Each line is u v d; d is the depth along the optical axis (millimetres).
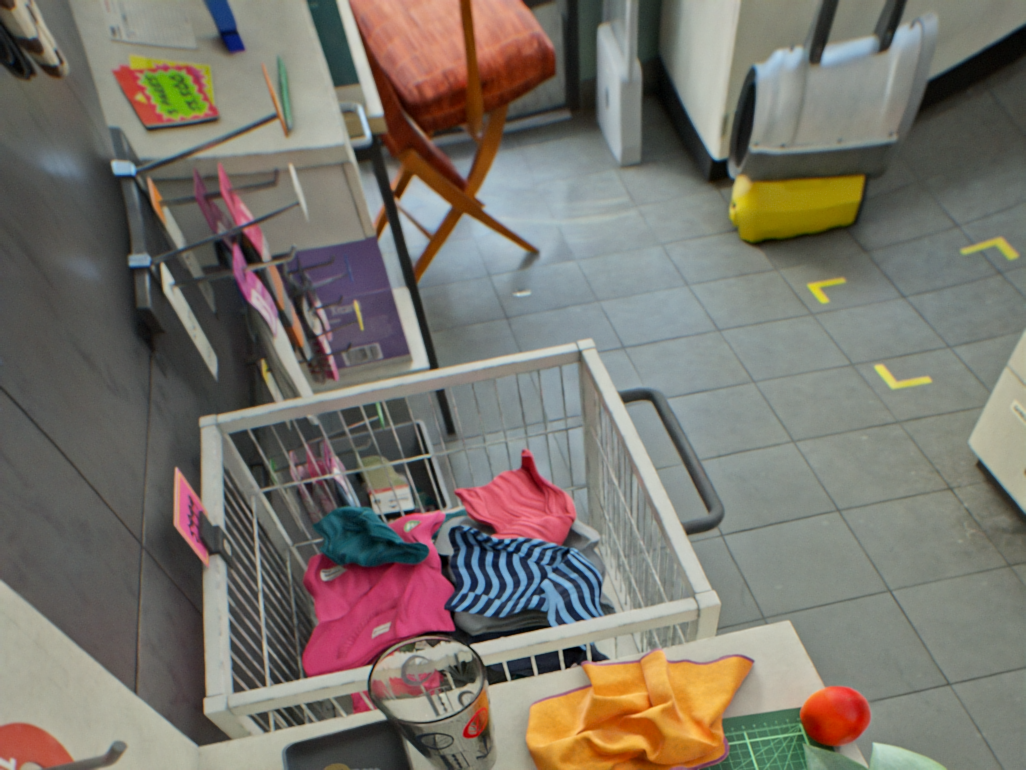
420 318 1790
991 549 1781
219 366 1206
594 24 2857
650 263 2484
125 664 651
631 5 2538
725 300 2350
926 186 2562
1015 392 1634
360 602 958
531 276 2491
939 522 1832
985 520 1827
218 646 771
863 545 1812
